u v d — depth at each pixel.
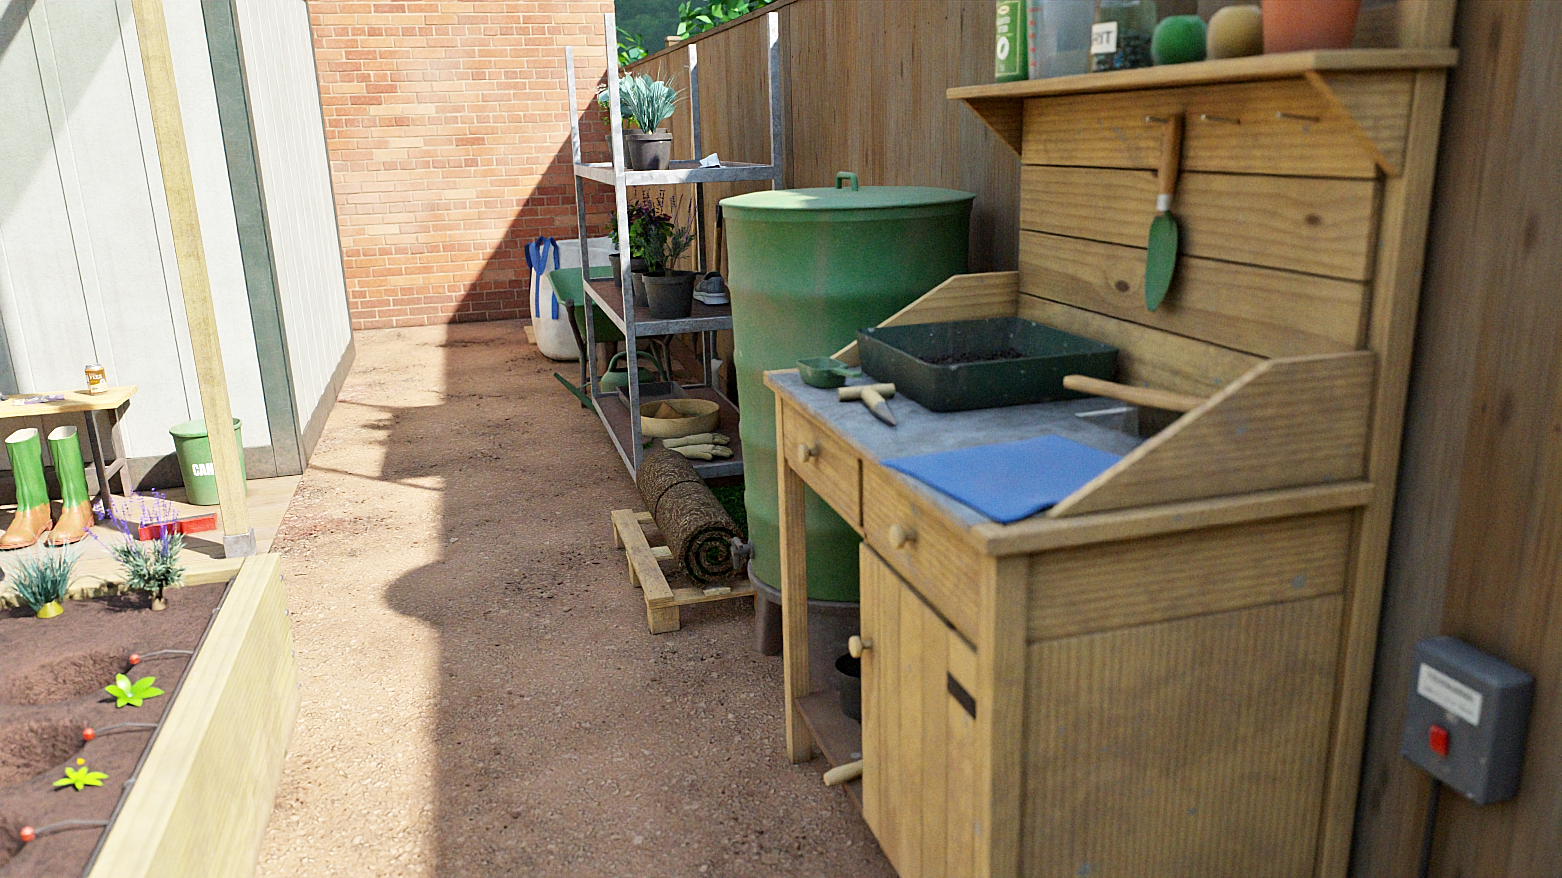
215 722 1.973
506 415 5.670
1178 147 1.759
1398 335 1.440
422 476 4.685
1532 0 1.264
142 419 4.540
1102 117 1.974
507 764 2.510
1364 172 1.418
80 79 4.186
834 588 2.561
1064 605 1.427
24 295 4.315
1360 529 1.512
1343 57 1.297
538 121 8.343
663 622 3.134
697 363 6.245
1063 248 2.149
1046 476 1.530
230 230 4.453
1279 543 1.497
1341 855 1.653
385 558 3.775
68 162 4.238
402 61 7.987
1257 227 1.619
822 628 2.597
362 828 2.294
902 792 1.783
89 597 2.559
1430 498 1.475
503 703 2.781
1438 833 1.519
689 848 2.196
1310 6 1.361
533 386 6.308
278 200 4.866
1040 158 2.198
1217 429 1.414
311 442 5.066
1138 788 1.533
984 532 1.344
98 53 4.181
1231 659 1.520
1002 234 2.565
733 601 3.342
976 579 1.422
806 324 2.390
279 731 2.511
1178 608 1.478
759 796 2.359
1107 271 2.009
